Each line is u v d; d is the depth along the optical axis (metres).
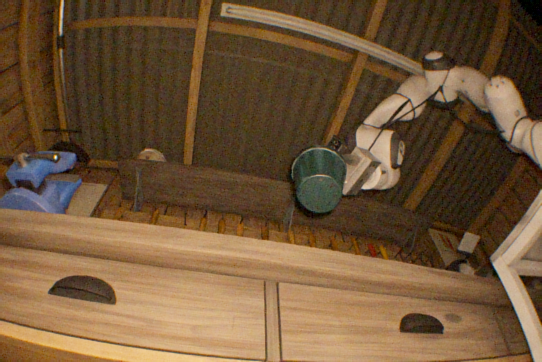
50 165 0.420
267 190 1.299
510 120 0.471
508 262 0.405
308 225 1.472
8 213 0.347
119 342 0.319
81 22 0.836
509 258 0.402
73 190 0.511
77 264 0.371
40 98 0.920
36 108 0.918
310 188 0.498
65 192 0.491
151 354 0.321
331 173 0.479
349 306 0.425
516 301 0.378
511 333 0.466
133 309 0.350
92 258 0.383
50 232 0.346
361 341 0.389
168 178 1.240
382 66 1.044
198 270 0.413
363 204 1.348
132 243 0.366
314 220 1.443
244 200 1.347
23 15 0.541
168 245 0.374
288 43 1.000
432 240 1.686
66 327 0.312
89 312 0.332
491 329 0.460
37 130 0.982
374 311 0.428
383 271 0.429
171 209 1.351
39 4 0.574
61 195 0.485
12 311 0.301
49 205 0.415
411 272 0.444
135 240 0.367
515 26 0.618
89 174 1.406
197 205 1.370
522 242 0.369
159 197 1.326
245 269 0.410
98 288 0.333
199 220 1.252
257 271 0.414
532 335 0.329
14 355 0.348
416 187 1.538
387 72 1.061
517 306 0.374
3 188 0.890
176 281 0.391
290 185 1.274
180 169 1.204
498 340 0.445
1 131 0.742
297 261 0.403
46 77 0.949
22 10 0.517
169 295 0.374
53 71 0.983
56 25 0.772
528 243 0.359
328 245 1.319
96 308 0.338
